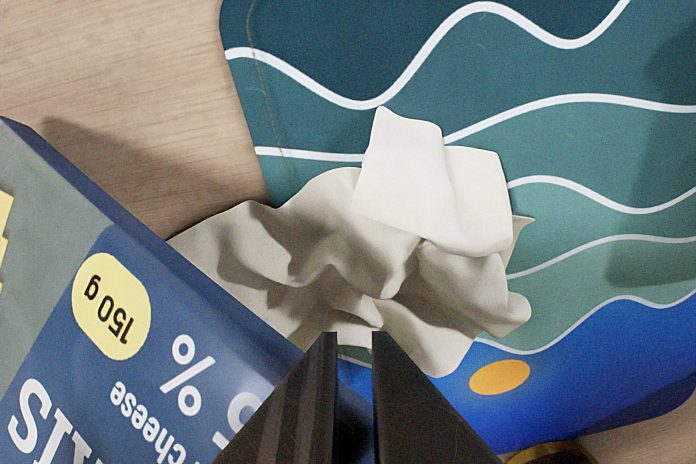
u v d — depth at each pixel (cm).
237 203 21.4
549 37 17.4
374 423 8.6
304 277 22.1
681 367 32.3
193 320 10.9
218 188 20.9
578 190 21.9
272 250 22.3
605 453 40.2
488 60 17.9
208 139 19.4
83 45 16.7
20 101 17.8
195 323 10.8
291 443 6.8
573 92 18.9
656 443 40.4
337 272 23.3
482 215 19.7
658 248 24.6
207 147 19.6
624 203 22.5
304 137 19.5
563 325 27.8
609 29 17.3
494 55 17.8
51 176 13.9
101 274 12.3
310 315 25.6
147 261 11.8
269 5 16.3
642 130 20.1
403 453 6.6
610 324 28.2
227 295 12.1
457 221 18.9
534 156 20.6
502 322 23.2
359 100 18.6
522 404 32.9
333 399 7.7
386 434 6.9
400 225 18.8
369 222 20.0
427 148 18.7
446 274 22.3
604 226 23.3
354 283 21.0
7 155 15.0
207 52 17.3
